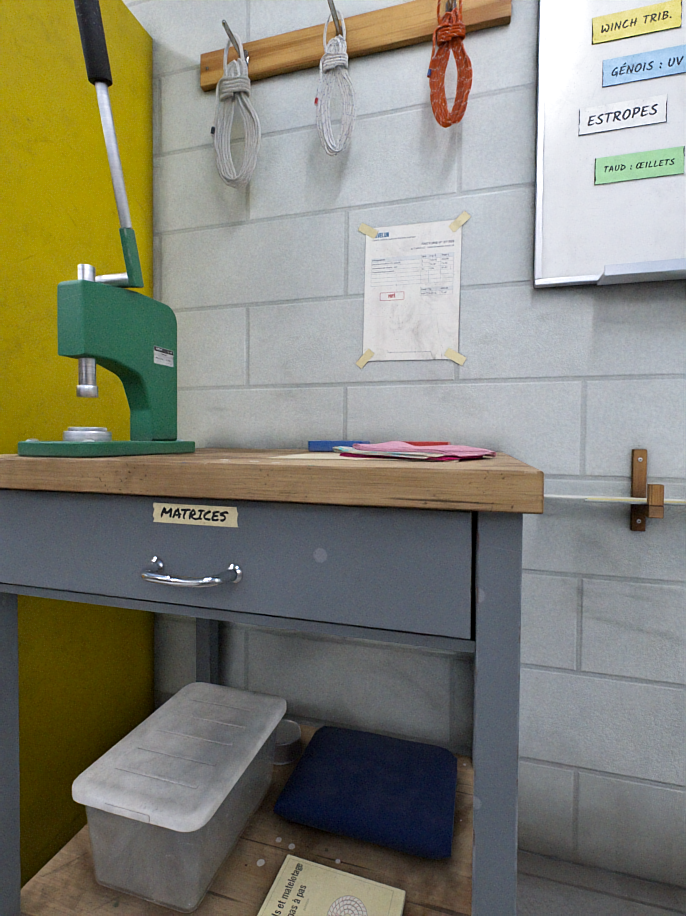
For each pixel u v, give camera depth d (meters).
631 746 0.920
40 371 0.894
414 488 0.428
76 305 0.609
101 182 1.031
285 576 0.489
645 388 0.900
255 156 1.041
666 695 0.902
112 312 0.658
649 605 0.906
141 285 0.694
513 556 0.424
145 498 0.535
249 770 0.935
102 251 1.037
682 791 0.898
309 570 0.482
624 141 0.886
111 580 0.551
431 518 0.446
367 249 1.043
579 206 0.910
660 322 0.891
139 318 0.710
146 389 0.729
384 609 0.461
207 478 0.487
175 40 1.167
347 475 0.445
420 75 1.004
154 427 0.747
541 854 0.971
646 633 0.909
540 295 0.948
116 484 0.519
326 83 0.987
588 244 0.907
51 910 0.656
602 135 0.896
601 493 0.925
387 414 1.040
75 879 0.702
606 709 0.931
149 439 0.742
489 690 0.433
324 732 0.973
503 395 0.972
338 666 1.085
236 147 1.127
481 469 0.414
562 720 0.954
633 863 0.924
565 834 0.957
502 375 0.971
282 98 1.092
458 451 0.585
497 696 0.431
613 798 0.931
